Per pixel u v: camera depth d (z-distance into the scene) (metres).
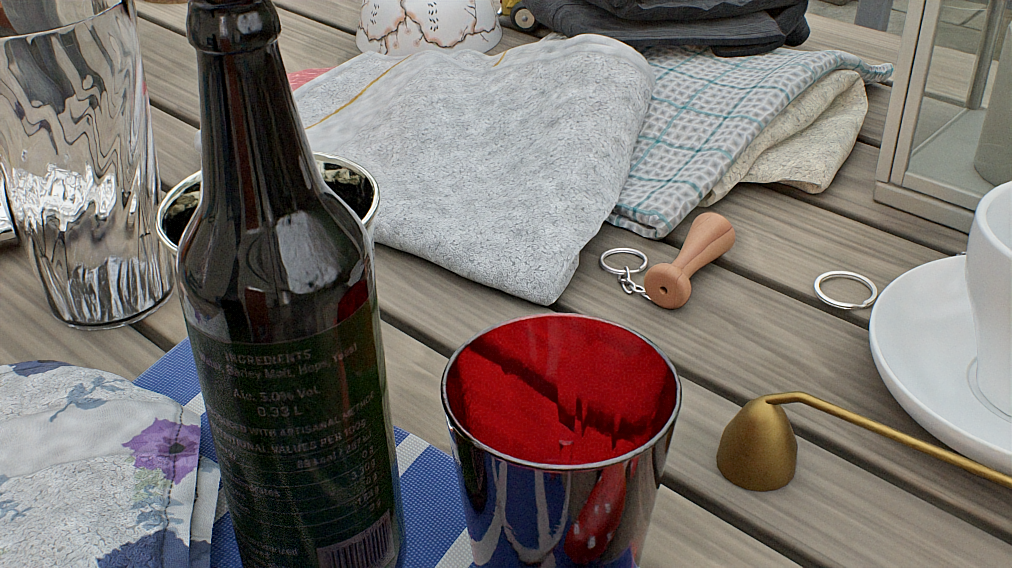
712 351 0.495
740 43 0.663
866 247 0.562
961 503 0.416
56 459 0.413
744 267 0.552
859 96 0.658
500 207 0.564
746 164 0.599
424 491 0.427
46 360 0.479
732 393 0.475
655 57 0.672
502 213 0.557
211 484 0.411
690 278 0.544
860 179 0.620
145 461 0.410
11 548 0.367
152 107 0.728
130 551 0.367
